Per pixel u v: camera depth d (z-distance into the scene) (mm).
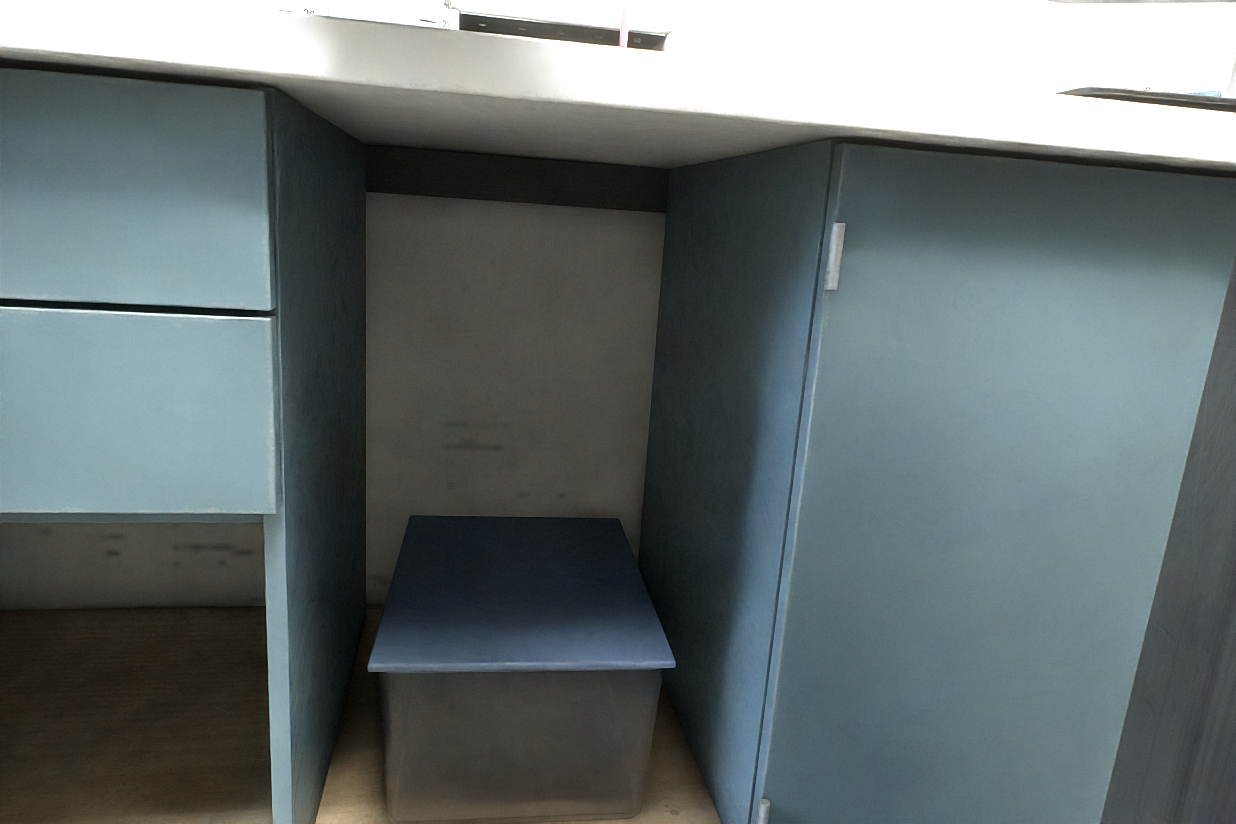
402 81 515
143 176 530
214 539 1183
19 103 509
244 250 551
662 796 864
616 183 1110
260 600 1216
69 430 560
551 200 1101
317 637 777
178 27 487
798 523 671
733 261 840
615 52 532
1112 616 749
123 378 558
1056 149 602
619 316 1205
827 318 633
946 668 731
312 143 687
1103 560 732
